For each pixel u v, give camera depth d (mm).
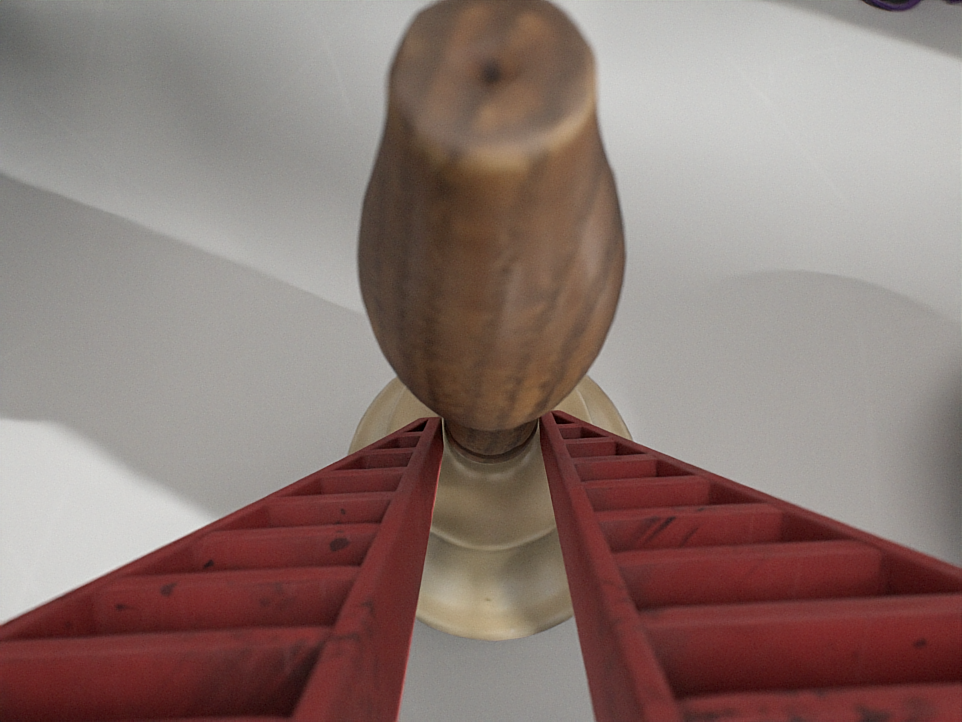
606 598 53
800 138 457
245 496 305
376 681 55
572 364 62
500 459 118
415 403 142
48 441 316
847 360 359
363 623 52
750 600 60
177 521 297
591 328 59
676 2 544
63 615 58
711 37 519
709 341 362
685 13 536
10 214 391
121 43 485
